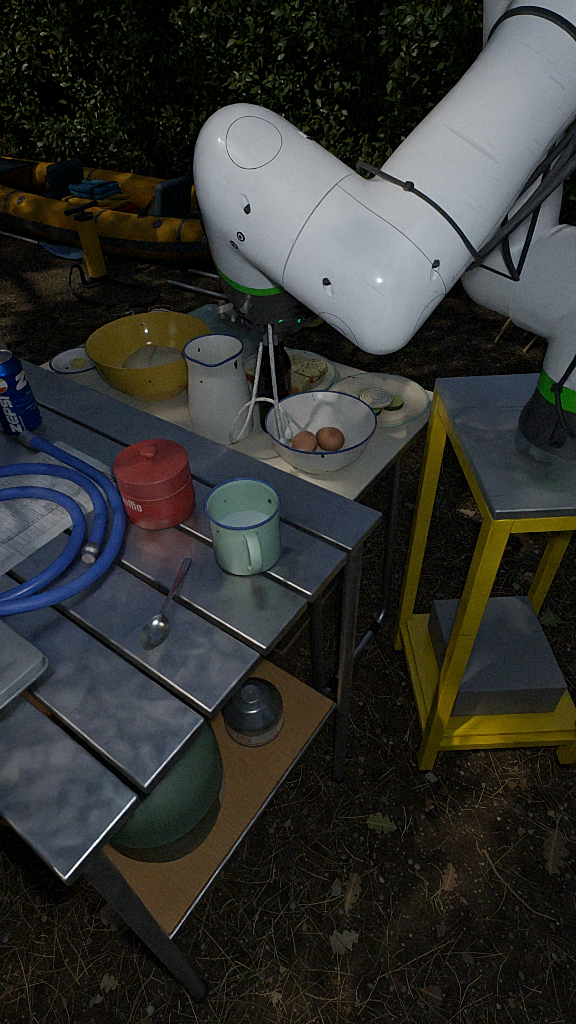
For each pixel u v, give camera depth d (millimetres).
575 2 394
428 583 1642
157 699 545
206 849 871
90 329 2969
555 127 427
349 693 1001
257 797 924
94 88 4476
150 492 673
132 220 3510
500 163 414
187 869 853
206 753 789
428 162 413
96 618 618
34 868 1141
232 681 556
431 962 1008
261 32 3579
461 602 874
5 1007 988
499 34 421
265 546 631
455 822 1177
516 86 406
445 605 1268
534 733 1167
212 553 683
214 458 820
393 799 1214
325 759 1282
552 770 1246
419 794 1219
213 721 1023
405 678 1423
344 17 3386
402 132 3567
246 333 746
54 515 743
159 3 4103
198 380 943
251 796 926
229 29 3870
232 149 432
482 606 846
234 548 623
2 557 690
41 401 953
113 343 1170
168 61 4282
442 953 1020
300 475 944
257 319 655
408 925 1052
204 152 440
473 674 1140
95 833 460
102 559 659
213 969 1015
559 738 1158
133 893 589
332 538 694
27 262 3741
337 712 1049
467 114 411
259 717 952
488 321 2861
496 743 1157
